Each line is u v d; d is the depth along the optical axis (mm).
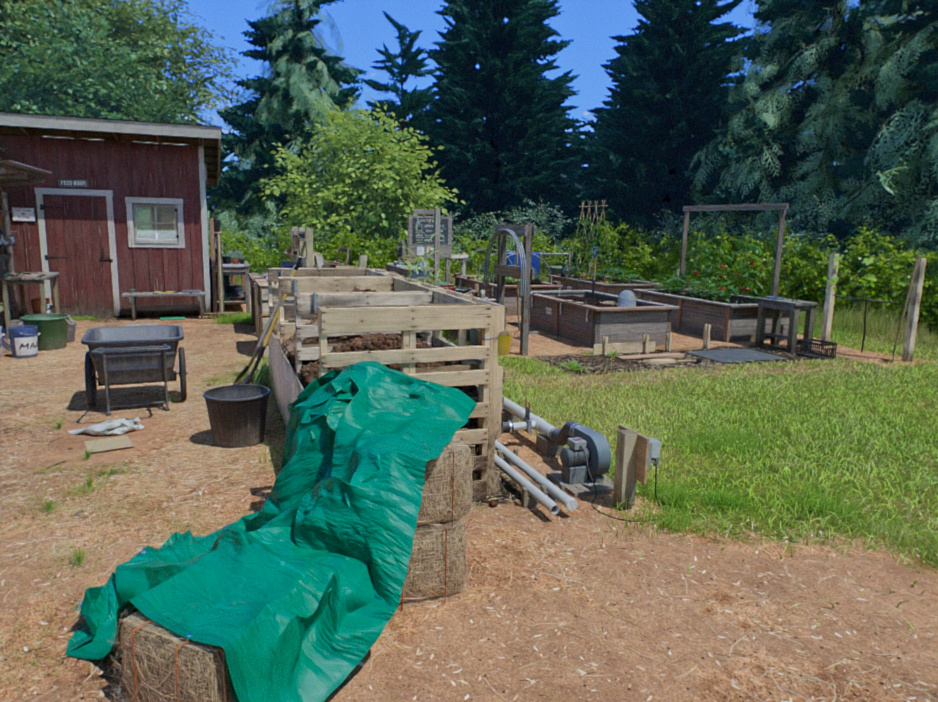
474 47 23537
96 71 20684
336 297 4931
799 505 4224
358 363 3687
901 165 14153
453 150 24373
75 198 11258
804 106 18849
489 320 4099
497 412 4299
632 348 9565
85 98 20698
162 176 11647
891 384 7652
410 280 6153
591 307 9743
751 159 18025
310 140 24630
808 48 18003
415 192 20140
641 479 4121
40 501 4015
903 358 9357
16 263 11144
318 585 2542
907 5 14448
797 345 9646
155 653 2234
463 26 25215
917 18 15030
